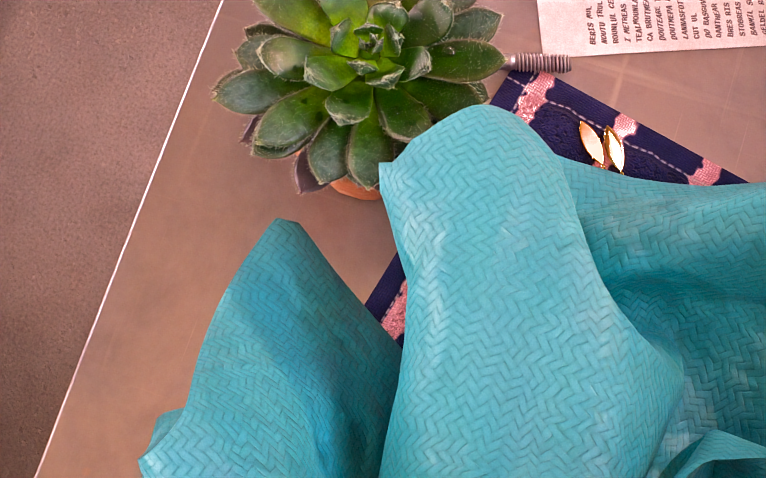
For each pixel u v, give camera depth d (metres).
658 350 0.500
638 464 0.469
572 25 0.596
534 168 0.489
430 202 0.482
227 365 0.465
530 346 0.461
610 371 0.463
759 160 0.579
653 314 0.536
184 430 0.430
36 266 1.433
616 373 0.464
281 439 0.453
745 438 0.536
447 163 0.488
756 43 0.593
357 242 0.572
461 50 0.513
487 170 0.484
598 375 0.461
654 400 0.477
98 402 0.556
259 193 0.579
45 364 1.406
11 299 1.425
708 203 0.506
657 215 0.509
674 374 0.495
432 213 0.480
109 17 1.505
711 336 0.539
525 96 0.584
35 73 1.489
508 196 0.480
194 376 0.453
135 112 1.476
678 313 0.537
